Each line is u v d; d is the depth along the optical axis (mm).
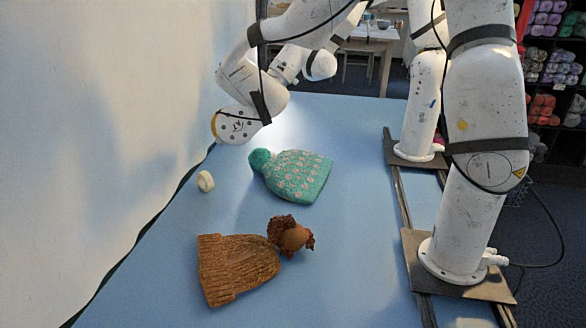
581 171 2551
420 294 635
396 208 900
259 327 587
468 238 617
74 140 560
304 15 547
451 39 519
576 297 1702
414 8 970
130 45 677
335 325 596
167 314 602
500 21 477
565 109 2378
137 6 687
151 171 797
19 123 455
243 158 1103
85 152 585
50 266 537
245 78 625
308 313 614
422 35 965
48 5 489
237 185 965
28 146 471
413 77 994
